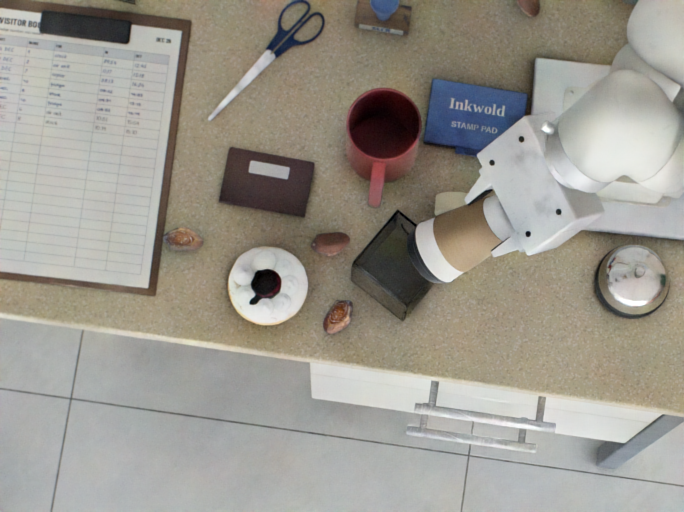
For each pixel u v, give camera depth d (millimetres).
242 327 1986
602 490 2749
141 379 2705
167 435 2696
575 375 2016
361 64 2046
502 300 2021
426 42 2058
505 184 1691
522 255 2031
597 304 2031
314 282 2002
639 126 1570
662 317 2036
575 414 2255
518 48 2068
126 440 2689
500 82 2060
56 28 2004
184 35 2028
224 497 2690
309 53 2042
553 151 1622
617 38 2082
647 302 1999
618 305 2005
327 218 2015
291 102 2031
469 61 2060
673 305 2040
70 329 2706
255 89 2029
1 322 2697
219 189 2008
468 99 2038
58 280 1971
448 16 2066
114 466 2681
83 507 2667
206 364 2718
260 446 2707
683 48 1570
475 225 1739
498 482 2735
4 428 2673
